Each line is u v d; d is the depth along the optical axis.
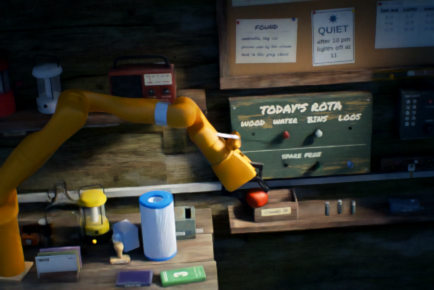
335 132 3.003
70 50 2.913
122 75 2.797
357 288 3.376
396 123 3.049
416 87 2.985
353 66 2.942
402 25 2.889
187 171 3.124
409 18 2.880
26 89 2.968
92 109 2.528
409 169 3.069
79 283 2.769
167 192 2.857
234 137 2.521
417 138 3.031
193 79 2.979
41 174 3.095
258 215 3.035
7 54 2.908
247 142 3.002
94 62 2.932
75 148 3.066
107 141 3.063
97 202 2.934
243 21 2.855
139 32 2.904
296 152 3.027
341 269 3.327
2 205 2.680
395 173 3.123
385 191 3.192
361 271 3.335
